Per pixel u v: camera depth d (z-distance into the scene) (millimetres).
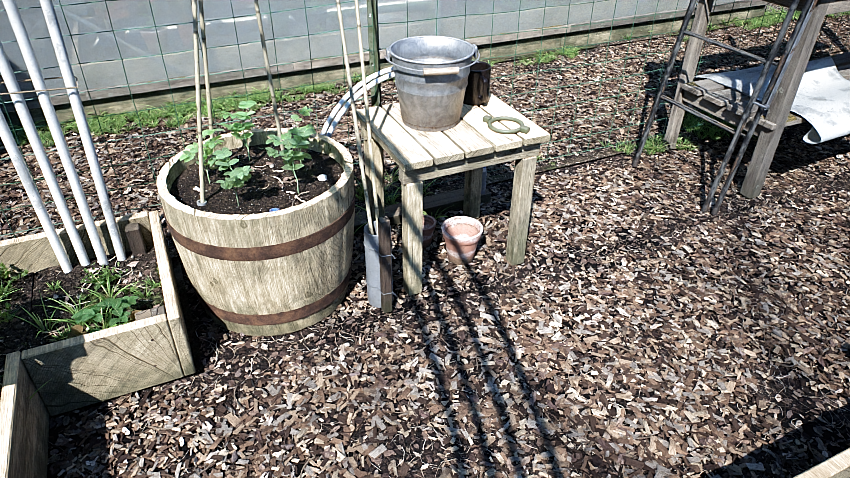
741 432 1435
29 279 1720
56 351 1361
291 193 1602
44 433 1371
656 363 1606
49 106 1497
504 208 2242
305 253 1534
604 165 2505
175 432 1422
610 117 2886
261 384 1536
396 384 1534
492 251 2006
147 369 1488
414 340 1683
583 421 1448
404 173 1588
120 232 1795
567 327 1729
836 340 1681
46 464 1330
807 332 1720
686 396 1520
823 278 1910
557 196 2318
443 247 2023
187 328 1758
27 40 1408
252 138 1812
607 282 1897
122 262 1789
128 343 1428
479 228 1928
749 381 1559
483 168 2183
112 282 1711
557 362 1600
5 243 1679
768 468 1351
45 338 1536
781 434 1421
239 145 1810
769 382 1566
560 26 3620
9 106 2640
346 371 1576
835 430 1447
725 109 2310
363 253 1994
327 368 1596
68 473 1333
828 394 1538
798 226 2163
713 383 1554
